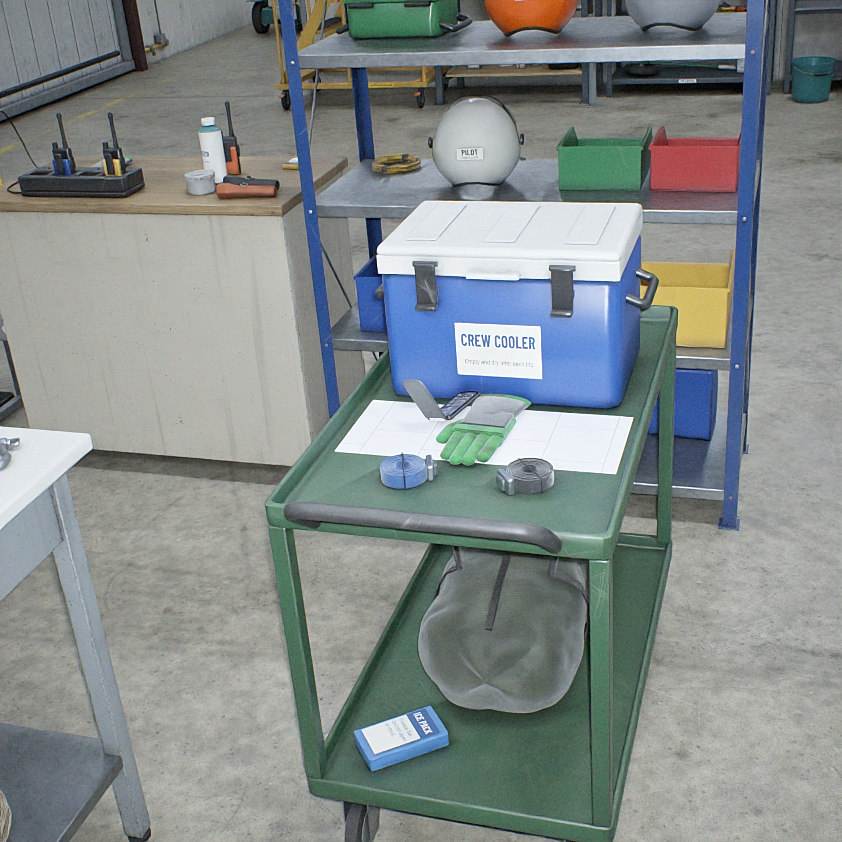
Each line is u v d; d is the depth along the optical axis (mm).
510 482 1947
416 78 9335
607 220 2222
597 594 1820
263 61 11049
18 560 1956
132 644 3021
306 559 3318
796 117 7533
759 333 4499
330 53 3035
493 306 2180
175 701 2805
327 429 2164
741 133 2803
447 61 2937
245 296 3419
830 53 8367
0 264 3628
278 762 2592
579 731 2304
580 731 2304
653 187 3097
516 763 2239
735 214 2899
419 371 2290
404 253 2184
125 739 2306
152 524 3555
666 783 2450
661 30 2971
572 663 2315
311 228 3256
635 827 2349
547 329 2169
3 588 1922
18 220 3533
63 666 2960
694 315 3118
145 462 3922
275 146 7895
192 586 3239
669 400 2642
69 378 3753
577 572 2401
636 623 2599
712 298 3084
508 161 3177
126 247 3463
